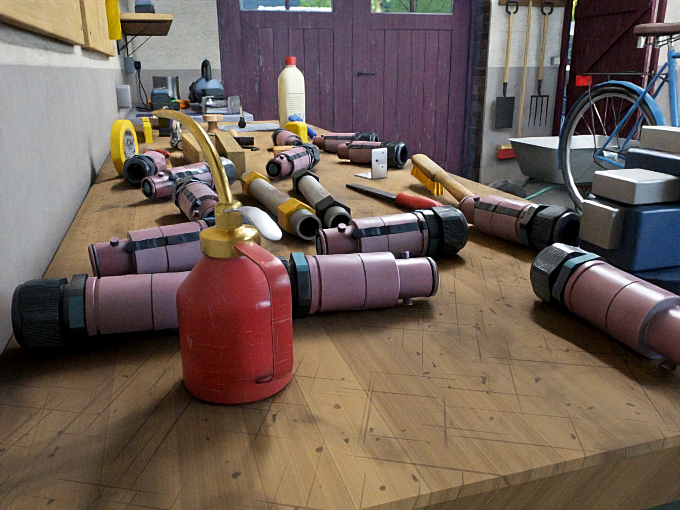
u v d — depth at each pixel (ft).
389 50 17.151
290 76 6.599
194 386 1.264
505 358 1.449
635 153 2.031
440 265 2.135
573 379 1.349
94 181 3.843
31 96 2.195
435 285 1.735
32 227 2.005
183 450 1.108
